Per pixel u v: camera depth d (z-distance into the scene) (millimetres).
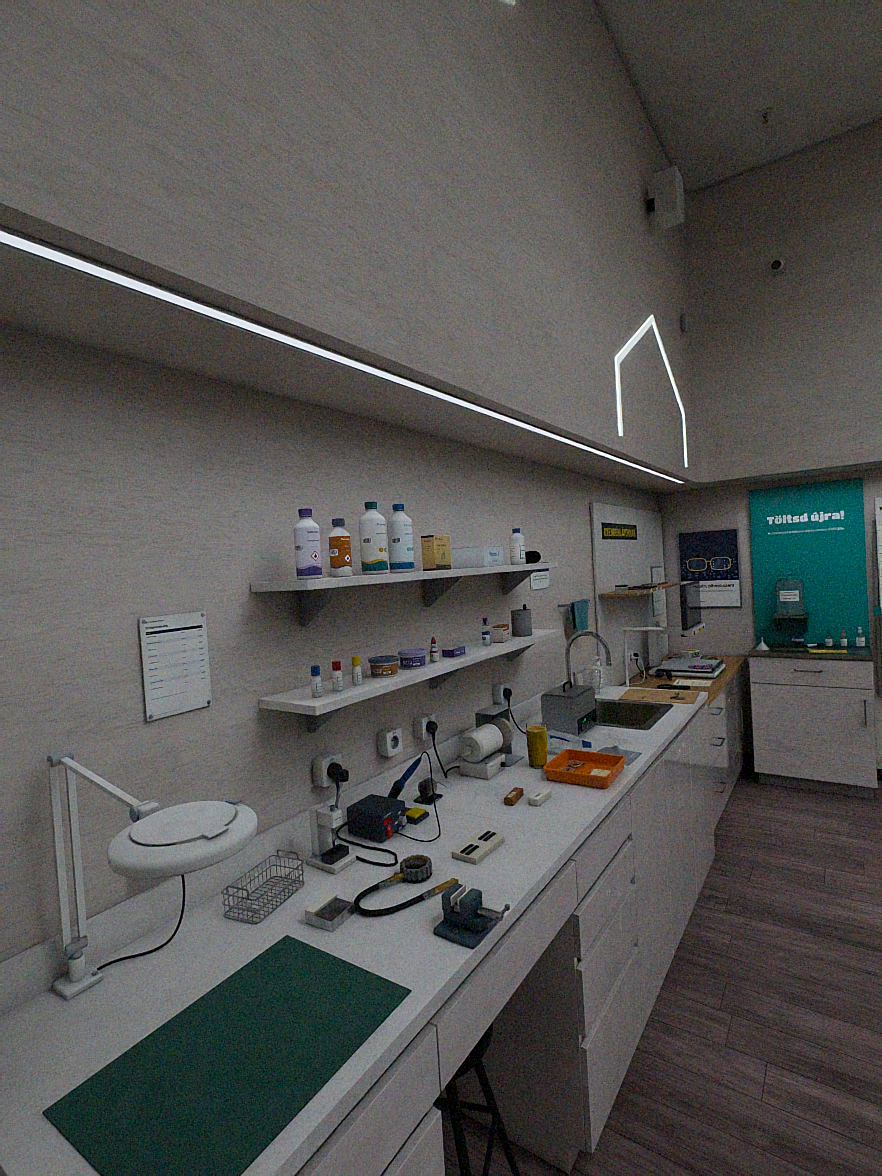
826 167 3497
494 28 1745
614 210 2656
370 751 1727
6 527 995
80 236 764
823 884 2713
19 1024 933
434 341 1424
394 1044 857
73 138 758
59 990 993
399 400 1598
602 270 2486
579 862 1459
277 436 1483
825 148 3495
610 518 3520
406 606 1893
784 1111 1637
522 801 1678
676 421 3522
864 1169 1474
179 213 878
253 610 1404
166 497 1233
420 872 1280
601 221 2499
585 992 1461
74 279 869
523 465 2628
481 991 1063
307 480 1561
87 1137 731
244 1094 778
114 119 802
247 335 1108
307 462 1563
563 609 2942
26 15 718
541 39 2034
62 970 1029
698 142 3438
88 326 1028
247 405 1411
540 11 2036
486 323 1640
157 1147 712
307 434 1567
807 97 3143
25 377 1027
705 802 2715
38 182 722
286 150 1056
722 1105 1666
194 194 899
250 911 1203
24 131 712
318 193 1118
